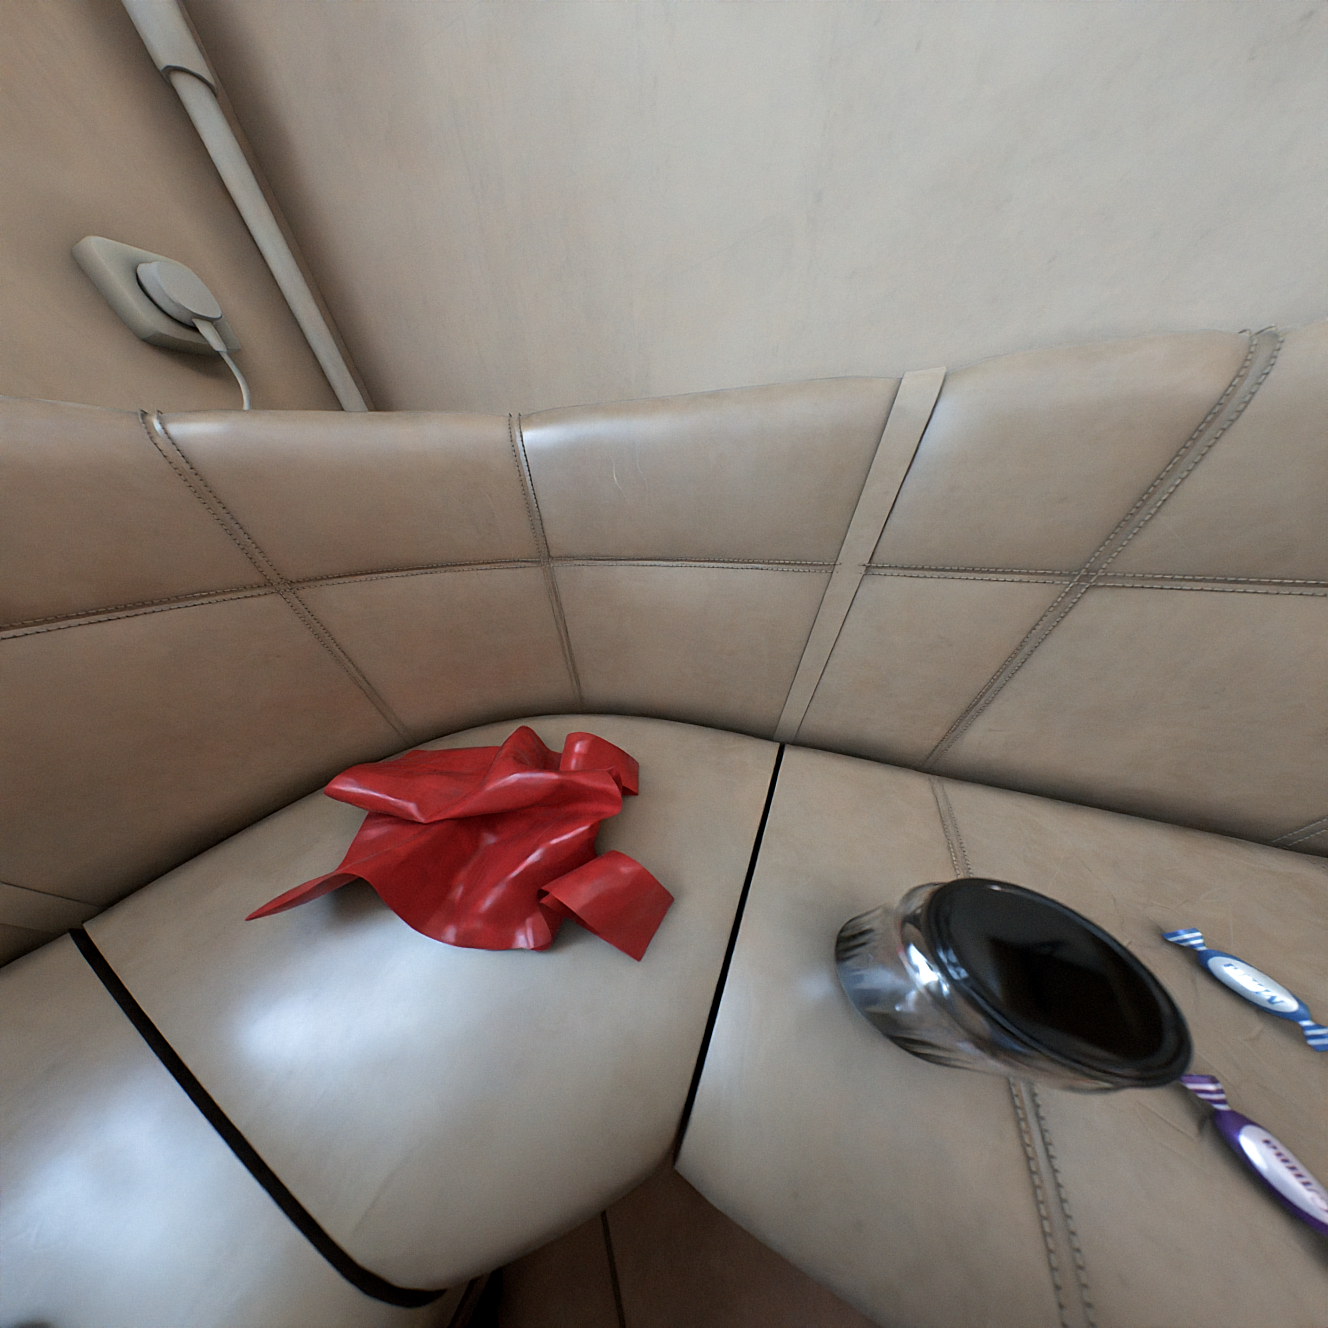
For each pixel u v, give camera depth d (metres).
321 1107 0.184
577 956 0.238
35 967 0.250
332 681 0.383
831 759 0.402
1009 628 0.289
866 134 0.227
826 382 0.259
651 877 0.246
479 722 0.509
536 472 0.335
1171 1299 0.135
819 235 0.260
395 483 0.325
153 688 0.291
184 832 0.327
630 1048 0.200
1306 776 0.271
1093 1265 0.143
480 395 0.429
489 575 0.395
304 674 0.363
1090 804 0.358
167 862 0.324
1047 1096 0.180
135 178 0.303
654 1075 0.192
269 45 0.297
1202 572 0.233
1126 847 0.294
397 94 0.289
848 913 0.254
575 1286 0.333
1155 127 0.195
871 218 0.247
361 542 0.341
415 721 0.459
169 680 0.297
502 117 0.277
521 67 0.258
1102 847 0.295
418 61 0.273
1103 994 0.124
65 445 0.234
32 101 0.262
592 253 0.310
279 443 0.287
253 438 0.281
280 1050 0.204
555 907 0.225
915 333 0.274
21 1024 0.219
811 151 0.238
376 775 0.331
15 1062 0.203
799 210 0.256
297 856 0.314
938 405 0.237
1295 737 0.260
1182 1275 0.139
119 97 0.288
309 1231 0.159
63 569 0.246
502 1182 0.165
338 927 0.259
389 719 0.441
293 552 0.322
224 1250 0.151
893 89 0.214
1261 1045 0.190
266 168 0.354
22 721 0.248
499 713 0.510
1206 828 0.330
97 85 0.279
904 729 0.377
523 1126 0.177
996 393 0.222
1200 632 0.247
